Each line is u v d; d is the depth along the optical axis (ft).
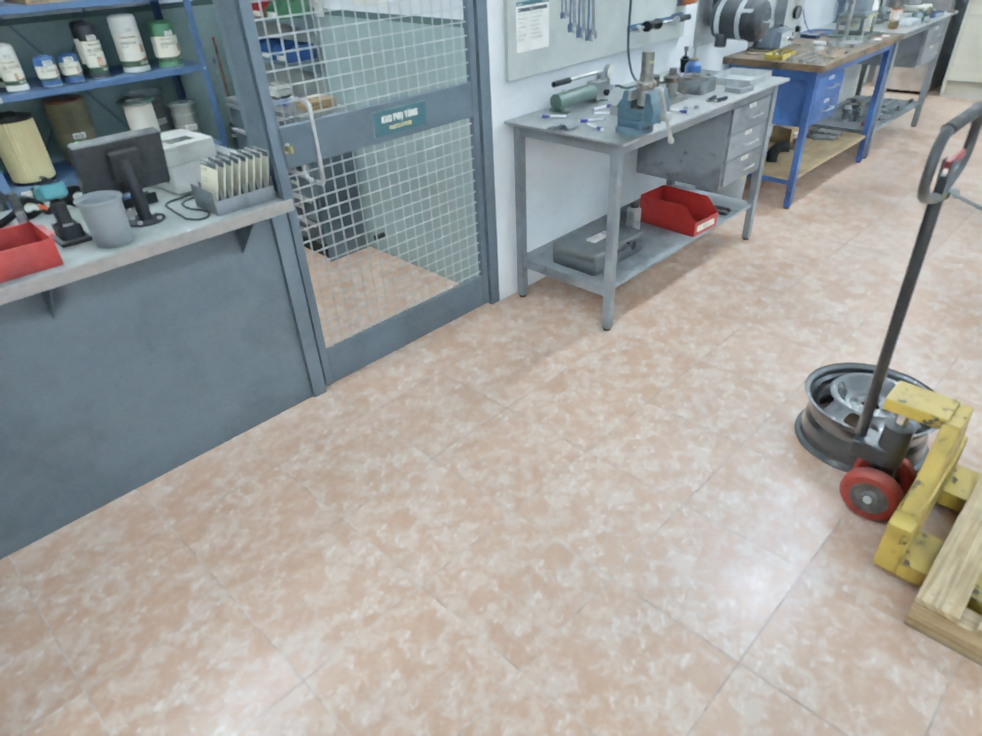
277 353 8.548
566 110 10.096
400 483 7.716
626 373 9.381
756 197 12.521
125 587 6.652
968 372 9.077
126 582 6.703
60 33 12.111
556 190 11.346
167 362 7.536
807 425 7.976
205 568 6.805
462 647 5.945
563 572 6.577
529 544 6.887
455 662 5.828
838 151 15.196
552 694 5.555
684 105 10.149
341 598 6.430
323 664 5.865
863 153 16.373
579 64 10.615
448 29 9.541
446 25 9.536
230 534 7.173
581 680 5.646
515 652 5.883
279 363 8.626
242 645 6.056
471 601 6.340
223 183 6.767
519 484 7.623
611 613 6.172
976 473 7.101
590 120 9.570
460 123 10.178
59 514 7.289
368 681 5.716
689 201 11.963
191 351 7.695
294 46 11.519
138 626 6.272
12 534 7.014
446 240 11.649
